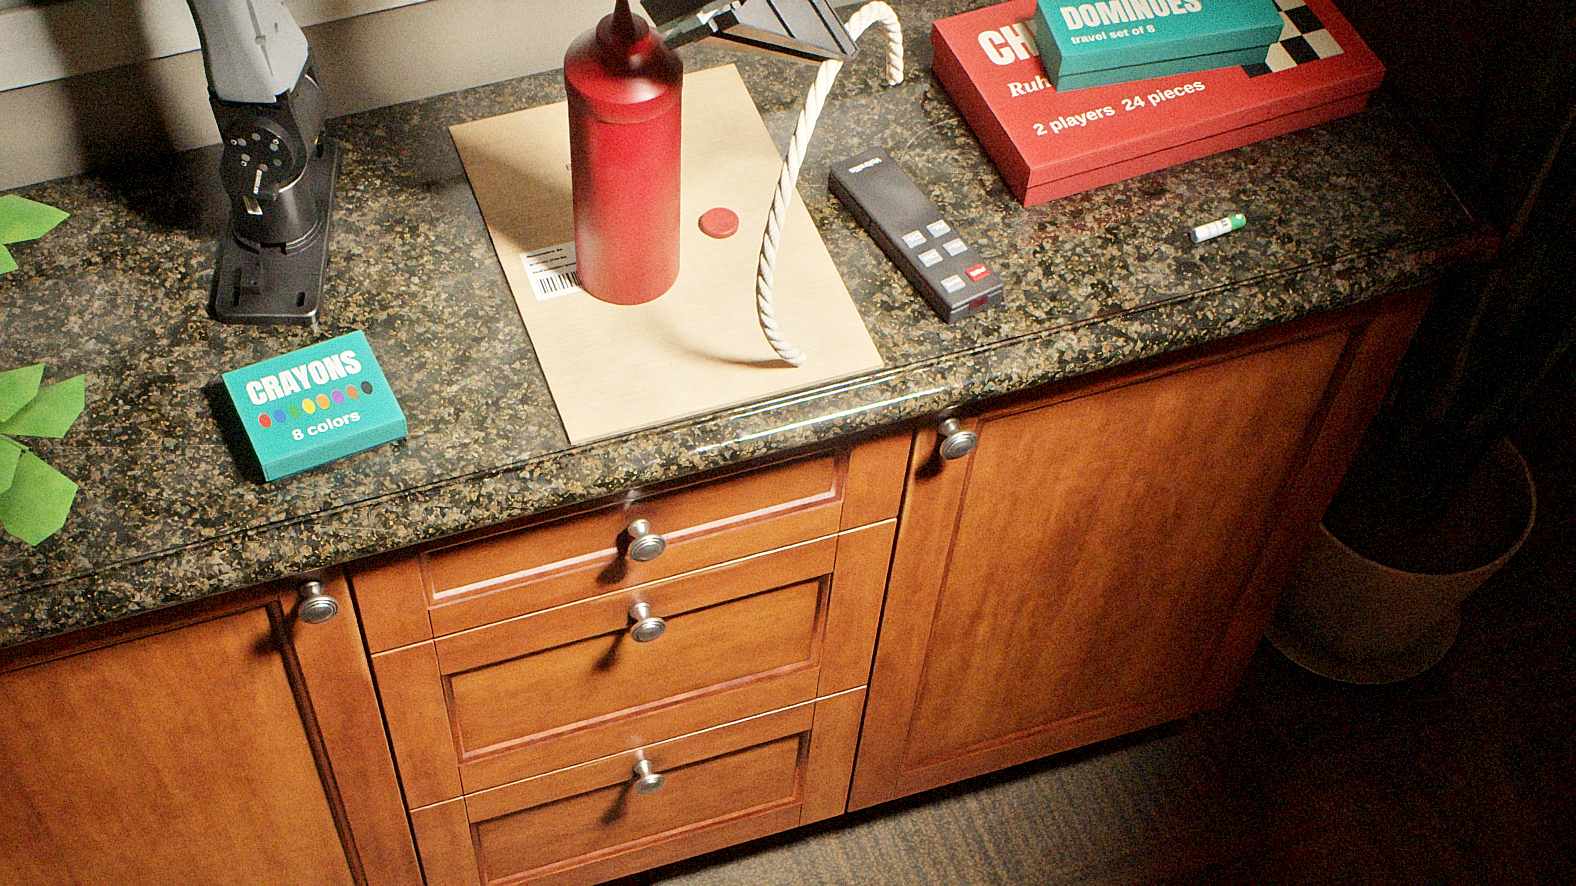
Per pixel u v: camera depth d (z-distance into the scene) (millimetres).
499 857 1849
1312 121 1475
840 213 1437
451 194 1446
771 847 2091
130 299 1396
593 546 1456
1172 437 1577
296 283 1389
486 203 1436
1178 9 1426
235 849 1680
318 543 1304
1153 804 2117
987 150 1464
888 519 1541
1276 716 2171
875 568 1595
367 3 1399
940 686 1828
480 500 1320
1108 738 2157
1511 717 2170
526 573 1455
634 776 1778
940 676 1811
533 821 1807
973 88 1446
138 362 1368
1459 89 1872
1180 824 2105
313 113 1311
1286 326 1478
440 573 1426
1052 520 1631
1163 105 1431
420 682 1530
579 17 1476
